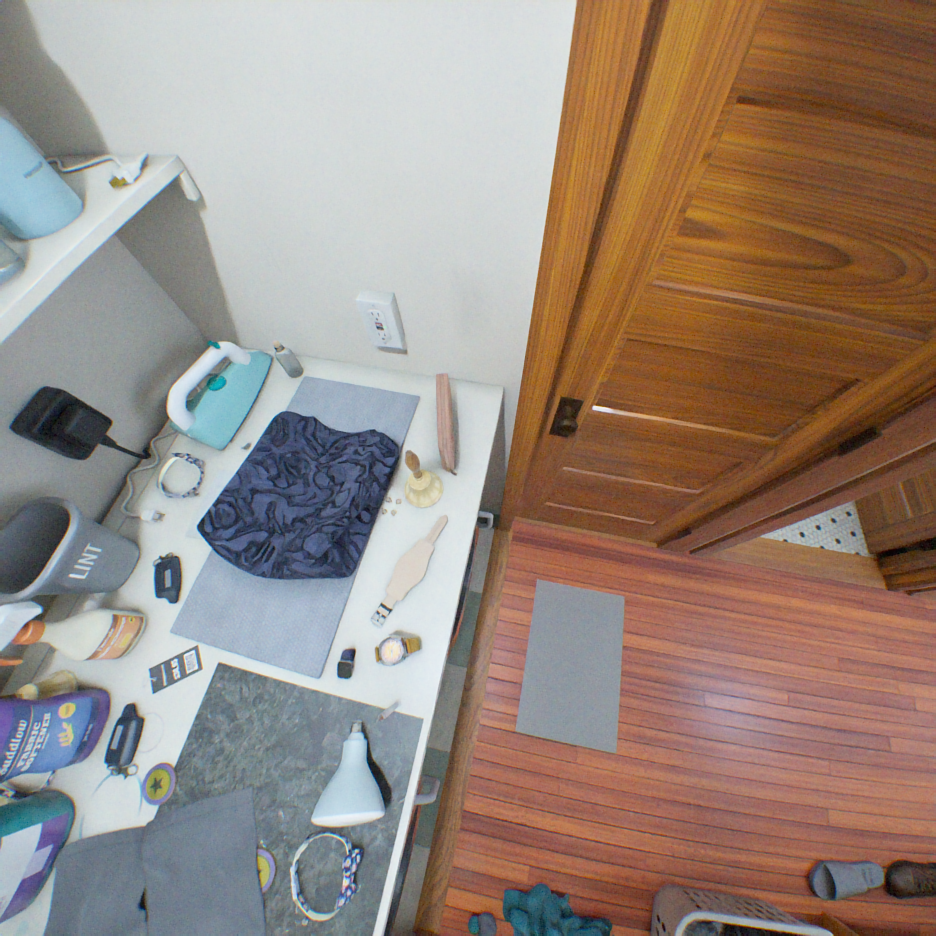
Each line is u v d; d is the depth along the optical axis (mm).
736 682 1397
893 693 1354
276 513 656
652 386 764
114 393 721
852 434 738
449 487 735
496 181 463
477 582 1591
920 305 479
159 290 772
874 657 1416
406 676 586
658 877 1135
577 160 360
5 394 548
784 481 929
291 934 441
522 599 1557
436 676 586
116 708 563
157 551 681
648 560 1623
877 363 570
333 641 611
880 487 847
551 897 1088
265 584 647
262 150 480
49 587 517
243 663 595
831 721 1321
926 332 504
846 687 1371
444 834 1201
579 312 623
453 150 440
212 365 726
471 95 386
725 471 1000
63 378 627
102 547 588
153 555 678
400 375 865
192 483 745
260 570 618
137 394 769
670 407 811
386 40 356
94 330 662
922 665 1391
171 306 807
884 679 1377
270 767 529
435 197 497
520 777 1277
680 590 1562
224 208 572
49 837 454
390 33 350
